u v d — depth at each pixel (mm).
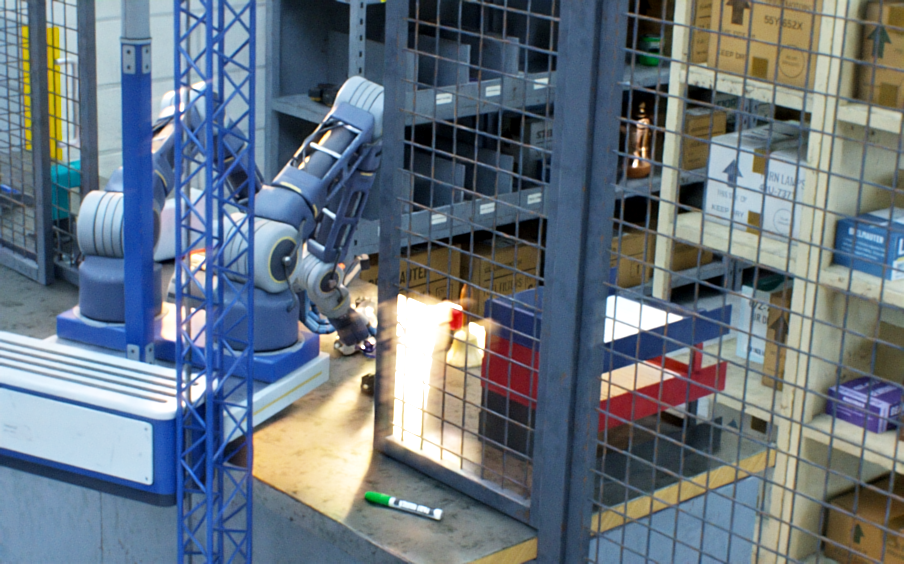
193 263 3642
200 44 5758
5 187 4554
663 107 6997
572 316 2741
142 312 2947
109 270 3087
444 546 2844
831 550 4713
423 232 5974
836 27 4240
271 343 2990
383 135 3015
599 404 2781
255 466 3105
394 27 2944
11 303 3854
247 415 2771
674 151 4684
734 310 6984
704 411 5987
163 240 4128
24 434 2815
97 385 2770
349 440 3226
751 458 3237
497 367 3169
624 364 3030
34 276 3994
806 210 4402
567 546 2863
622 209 2658
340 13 6079
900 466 4336
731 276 7153
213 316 2724
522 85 6102
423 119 5843
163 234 4124
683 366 3305
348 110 3146
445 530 2898
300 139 6106
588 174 2675
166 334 3060
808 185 4384
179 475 2715
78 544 4053
